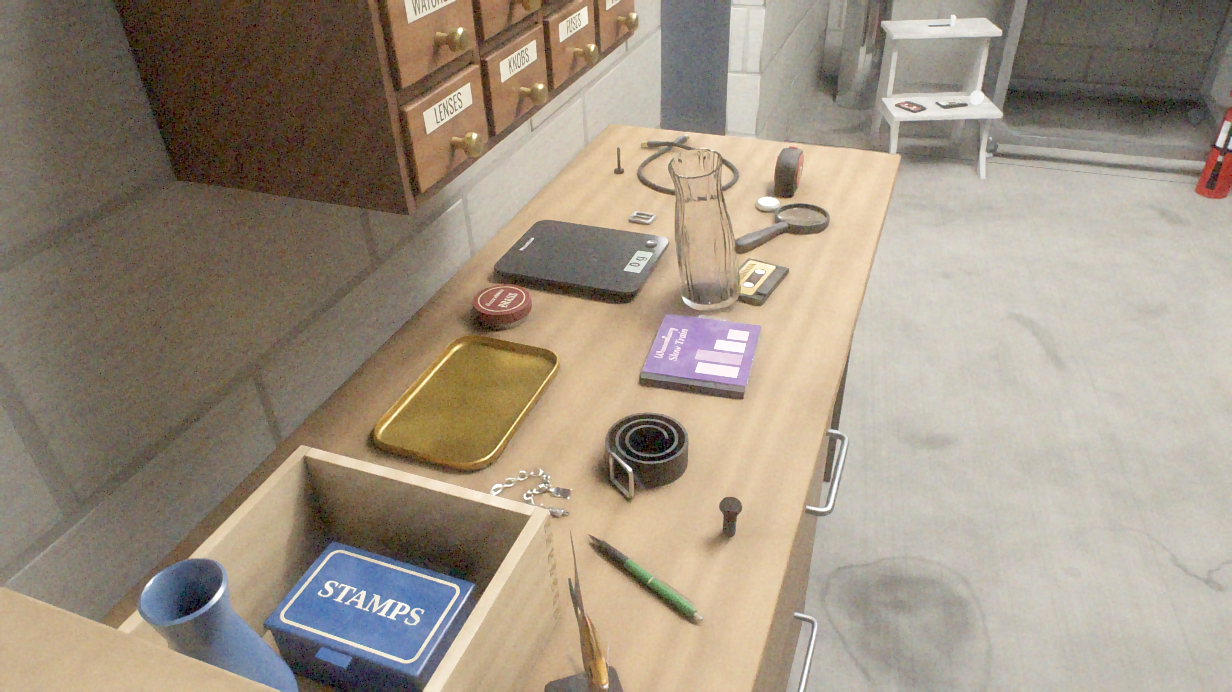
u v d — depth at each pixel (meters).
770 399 0.991
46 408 0.689
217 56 0.670
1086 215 3.034
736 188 1.454
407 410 0.993
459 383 1.031
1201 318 2.492
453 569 0.760
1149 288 2.632
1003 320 2.519
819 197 1.415
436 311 1.170
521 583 0.654
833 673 1.595
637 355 1.071
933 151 3.537
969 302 2.603
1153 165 3.352
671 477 0.881
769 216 1.366
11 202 0.634
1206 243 2.844
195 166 0.746
